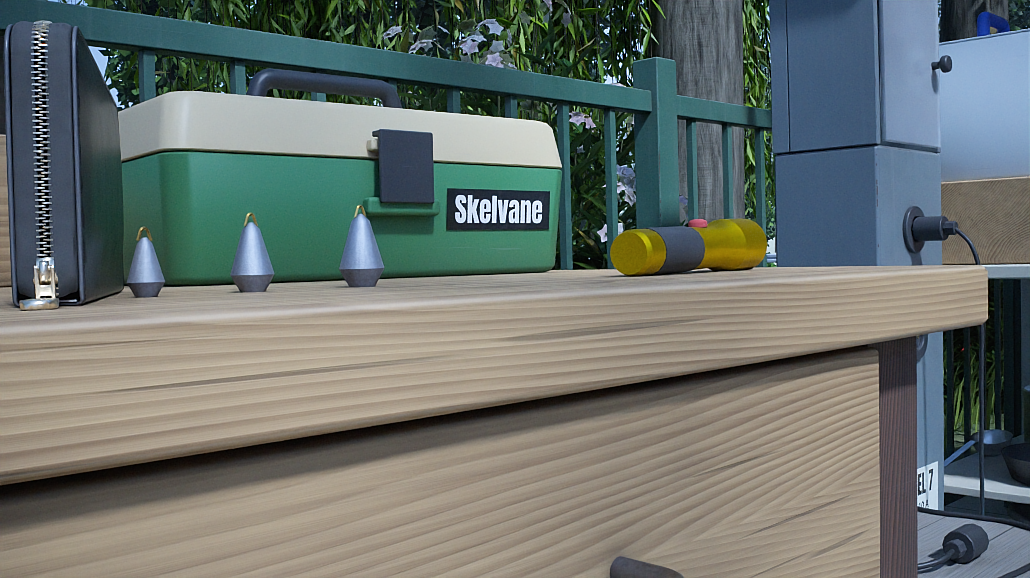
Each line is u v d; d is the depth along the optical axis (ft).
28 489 0.853
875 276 1.810
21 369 0.794
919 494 4.945
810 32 4.830
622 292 1.317
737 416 1.583
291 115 2.147
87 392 0.831
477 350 1.135
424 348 1.082
